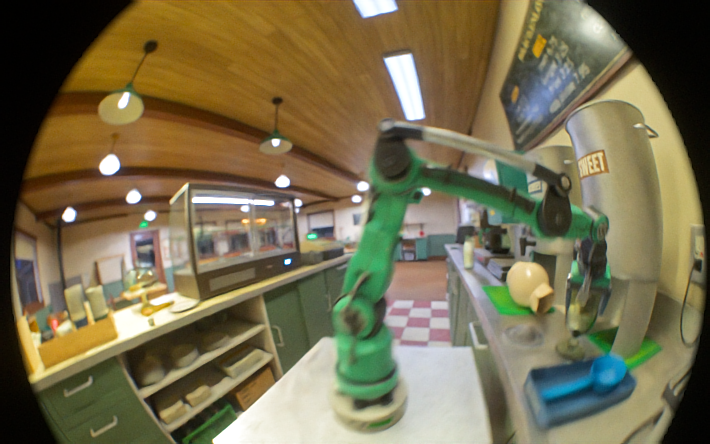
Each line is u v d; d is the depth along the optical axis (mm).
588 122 129
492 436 269
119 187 1565
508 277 534
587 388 129
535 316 417
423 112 1919
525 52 362
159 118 838
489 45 642
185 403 615
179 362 625
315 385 384
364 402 274
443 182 195
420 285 4000
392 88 1520
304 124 2154
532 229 168
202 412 740
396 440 233
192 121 1165
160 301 814
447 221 6662
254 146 2453
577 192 324
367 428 251
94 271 1866
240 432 233
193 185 716
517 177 641
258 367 1054
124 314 553
